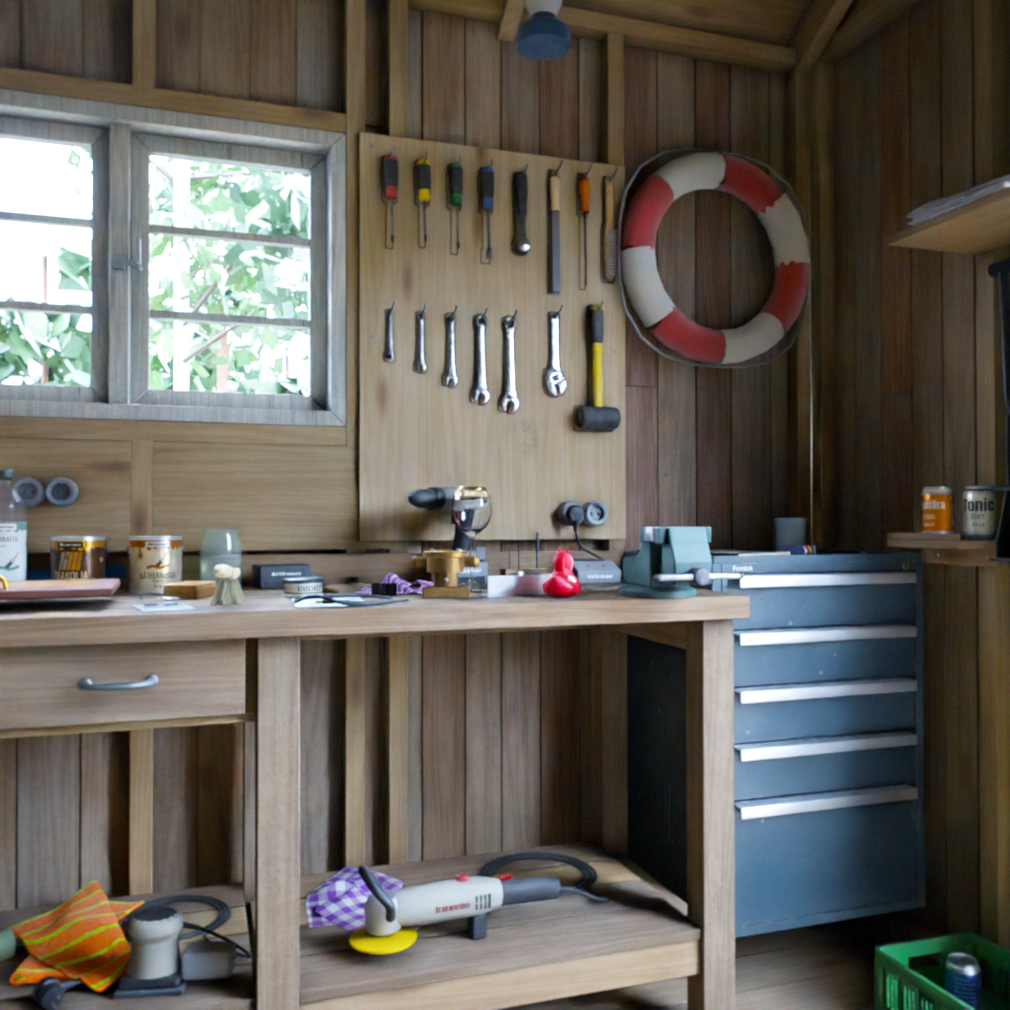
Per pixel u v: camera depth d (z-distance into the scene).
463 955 1.730
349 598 1.757
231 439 2.125
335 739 2.240
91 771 2.067
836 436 2.587
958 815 2.168
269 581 2.008
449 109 2.346
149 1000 1.569
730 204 2.603
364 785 2.211
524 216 2.314
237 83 2.187
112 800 2.080
